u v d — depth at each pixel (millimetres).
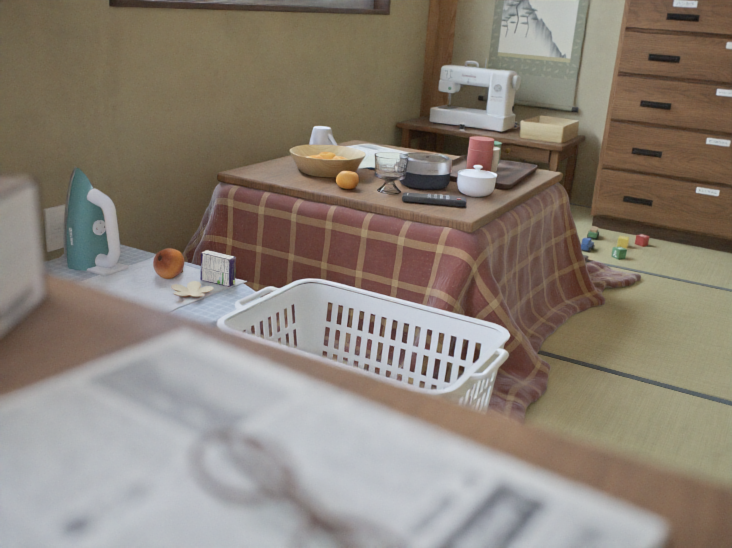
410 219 1966
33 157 2005
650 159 3193
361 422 359
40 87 1979
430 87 4003
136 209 2368
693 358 2164
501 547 282
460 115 3678
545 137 3455
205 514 290
